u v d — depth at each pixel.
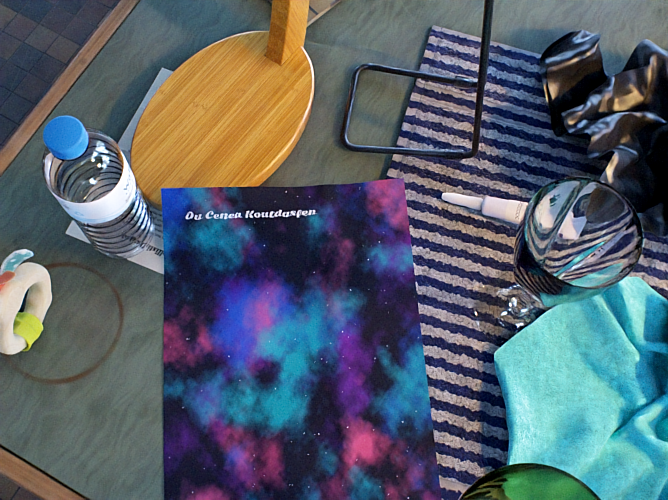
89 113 0.728
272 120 0.709
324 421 0.632
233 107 0.713
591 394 0.641
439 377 0.648
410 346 0.656
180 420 0.634
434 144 0.723
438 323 0.664
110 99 0.734
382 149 0.713
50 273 0.674
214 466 0.622
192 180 0.686
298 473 0.618
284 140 0.703
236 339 0.657
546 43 0.769
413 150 0.711
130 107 0.731
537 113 0.737
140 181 0.684
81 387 0.641
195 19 0.767
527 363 0.647
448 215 0.699
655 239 0.696
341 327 0.659
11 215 0.691
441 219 0.697
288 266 0.682
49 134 0.522
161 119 0.706
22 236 0.685
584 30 0.763
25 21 1.770
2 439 0.625
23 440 0.626
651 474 0.617
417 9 0.779
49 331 0.657
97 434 0.629
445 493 0.617
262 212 0.694
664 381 0.646
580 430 0.625
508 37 0.770
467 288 0.676
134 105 0.732
